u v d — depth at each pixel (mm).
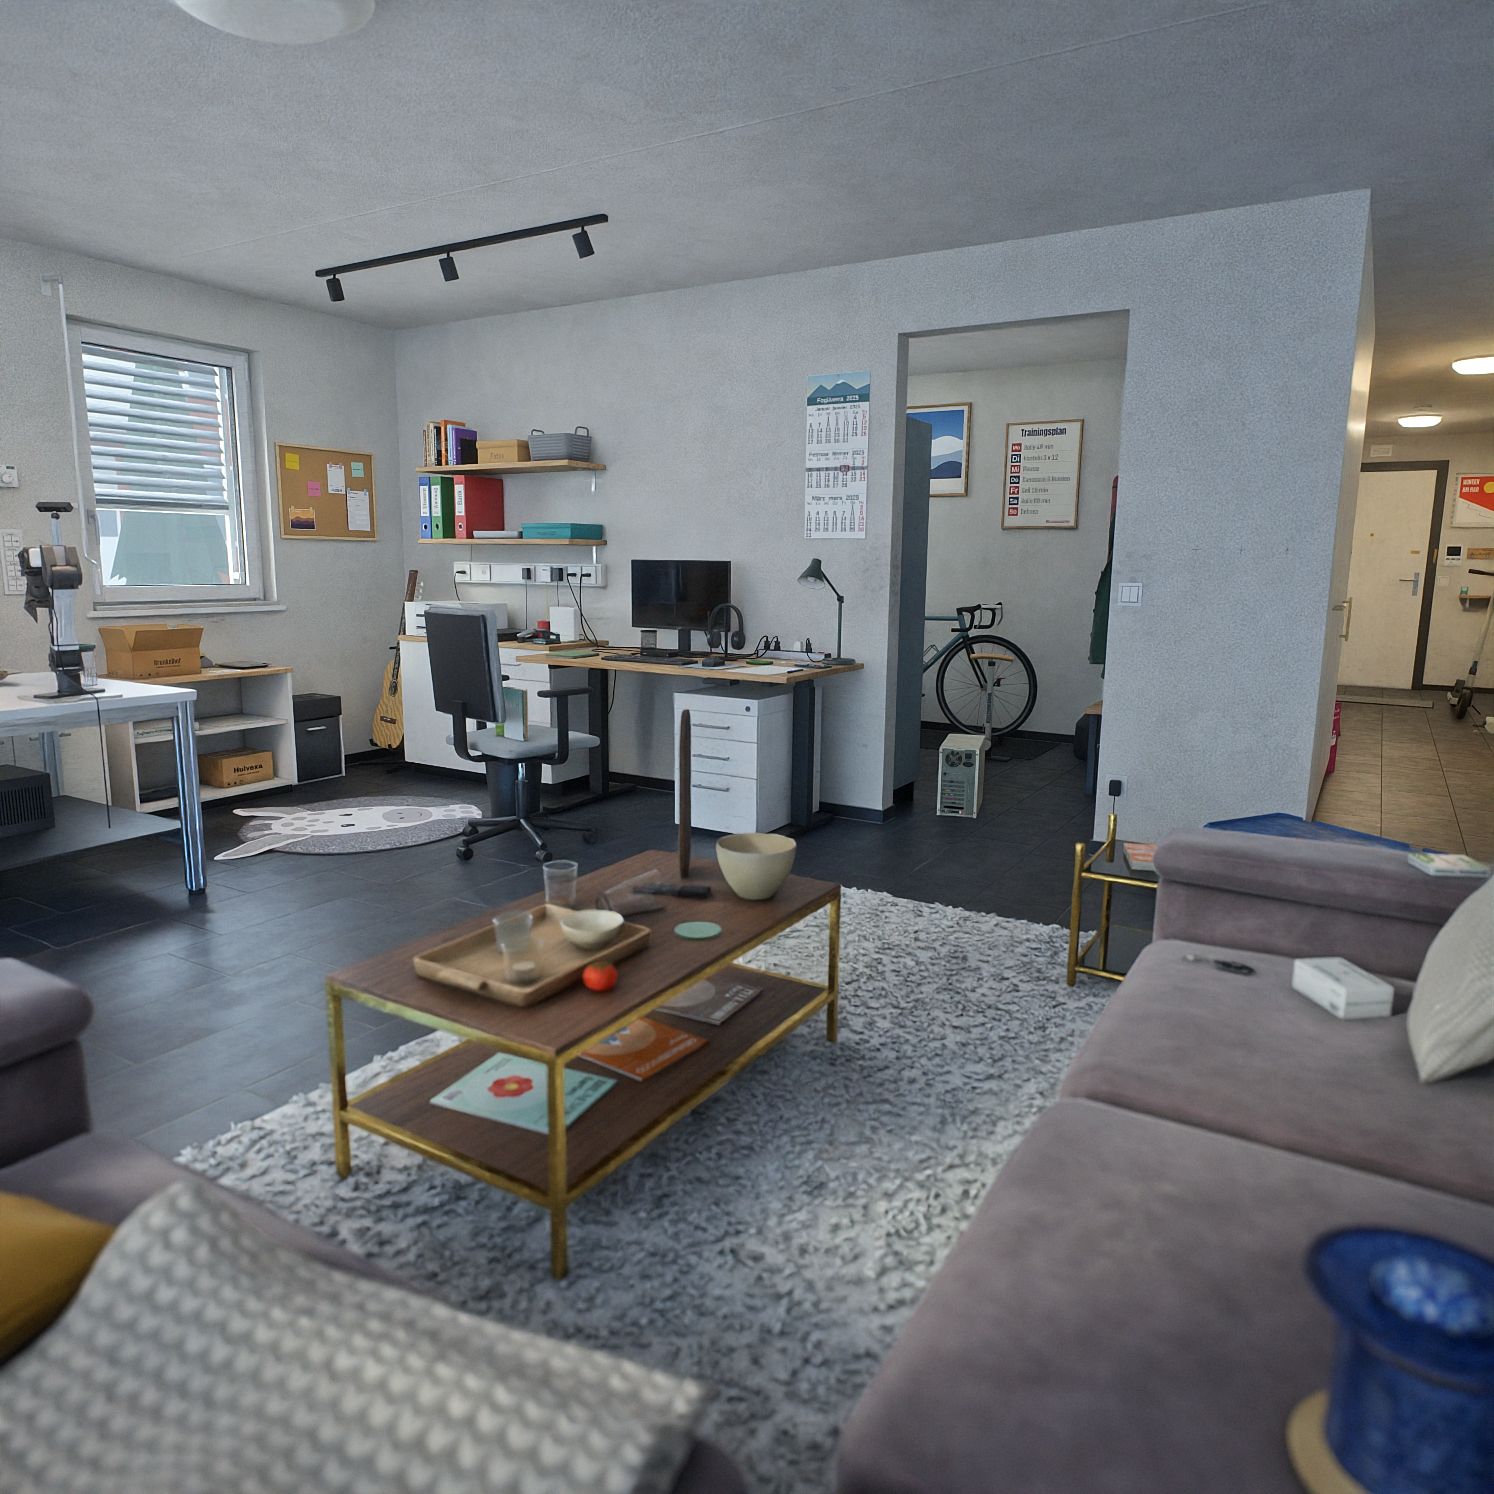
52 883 3682
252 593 5323
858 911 3459
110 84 2798
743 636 4582
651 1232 1805
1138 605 3986
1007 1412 897
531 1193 1680
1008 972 2972
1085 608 6647
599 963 1840
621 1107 1942
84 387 4552
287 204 3740
